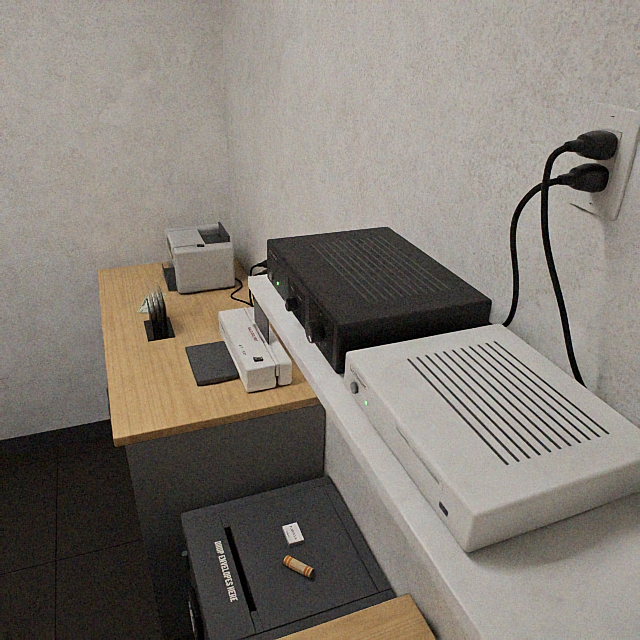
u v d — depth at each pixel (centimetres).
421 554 48.2
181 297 208.6
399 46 94.8
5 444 254.8
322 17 122.4
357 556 141.4
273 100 163.8
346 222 127.5
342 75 117.6
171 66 208.5
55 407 256.0
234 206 234.1
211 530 147.3
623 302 60.2
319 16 123.9
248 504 155.7
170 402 153.0
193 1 201.0
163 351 175.6
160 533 159.9
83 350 248.2
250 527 148.6
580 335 66.8
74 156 210.7
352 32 110.2
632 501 52.6
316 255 84.3
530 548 47.7
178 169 227.2
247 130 196.3
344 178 124.8
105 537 220.2
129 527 225.0
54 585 200.4
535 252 71.9
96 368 254.5
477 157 80.0
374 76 104.7
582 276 65.1
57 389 252.2
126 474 250.9
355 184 119.9
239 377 163.3
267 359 157.8
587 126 60.4
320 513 153.5
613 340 62.2
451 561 46.4
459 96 81.6
